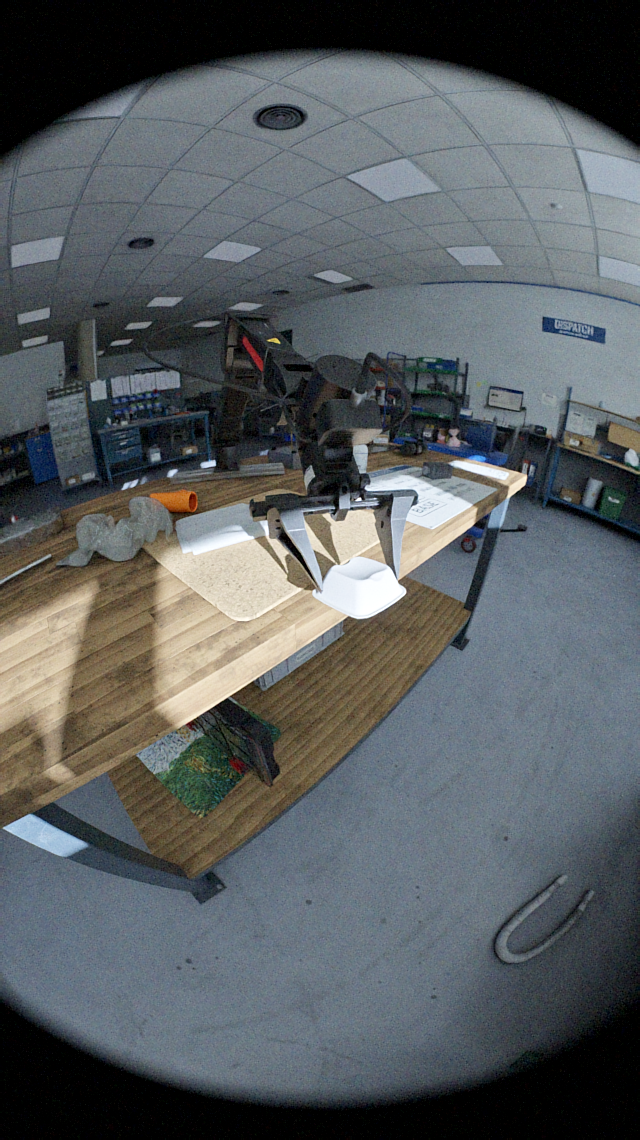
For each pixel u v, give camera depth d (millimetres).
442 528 525
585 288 1961
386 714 939
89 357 3982
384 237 2172
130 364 7767
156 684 237
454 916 500
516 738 1008
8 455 4087
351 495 295
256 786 707
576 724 1013
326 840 742
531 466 3489
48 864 474
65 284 1948
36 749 161
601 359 2418
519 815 746
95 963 240
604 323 2113
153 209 1190
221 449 737
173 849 528
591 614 1648
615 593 1855
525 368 3222
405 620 1298
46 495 4063
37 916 287
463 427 3788
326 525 510
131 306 3620
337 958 419
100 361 6981
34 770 146
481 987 265
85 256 1542
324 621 350
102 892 471
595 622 1578
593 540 2716
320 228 2039
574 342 2558
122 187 719
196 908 515
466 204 1237
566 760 884
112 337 5198
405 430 4997
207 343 7621
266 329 388
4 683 205
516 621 1614
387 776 928
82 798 727
